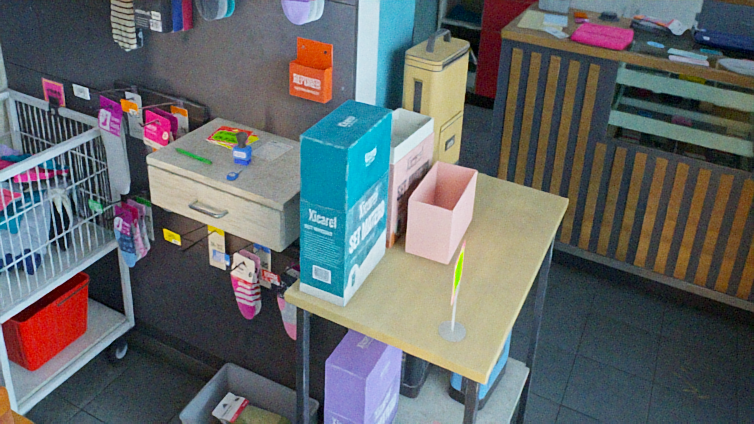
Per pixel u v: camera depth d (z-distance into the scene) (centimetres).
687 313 295.8
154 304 244.2
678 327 287.1
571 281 311.6
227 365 229.5
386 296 157.9
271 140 188.3
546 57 289.8
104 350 255.8
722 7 395.9
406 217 180.5
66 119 234.0
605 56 277.2
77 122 231.7
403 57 205.4
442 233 168.1
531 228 188.1
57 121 236.7
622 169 289.1
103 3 207.5
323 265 152.0
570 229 309.2
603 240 303.4
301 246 153.0
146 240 221.7
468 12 493.0
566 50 283.9
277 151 182.5
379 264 169.0
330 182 143.5
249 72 189.1
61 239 221.1
